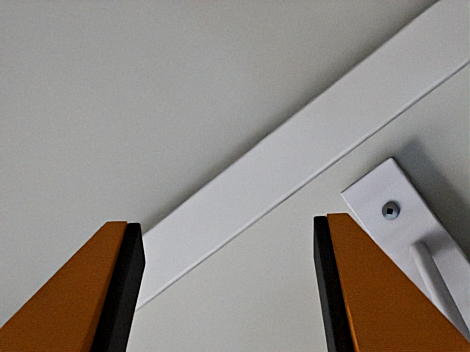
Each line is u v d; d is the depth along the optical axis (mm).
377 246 91
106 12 275
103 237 97
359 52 236
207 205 247
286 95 247
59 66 285
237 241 256
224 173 244
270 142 237
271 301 251
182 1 262
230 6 254
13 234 297
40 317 79
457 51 212
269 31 249
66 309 80
